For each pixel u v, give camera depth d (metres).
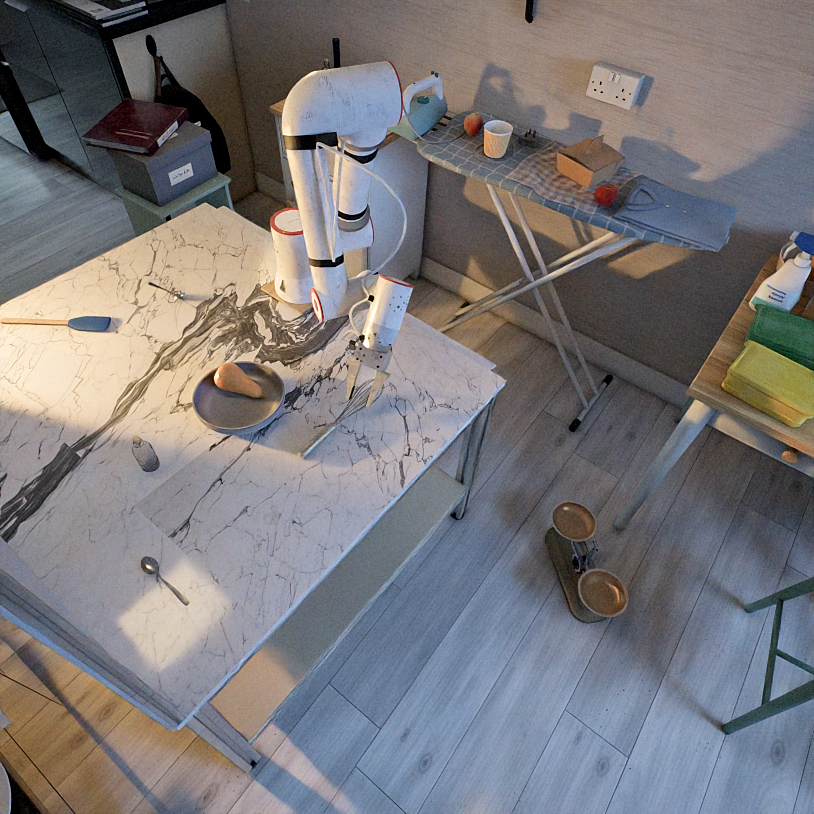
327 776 1.536
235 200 3.108
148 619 1.073
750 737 1.642
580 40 1.769
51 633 0.592
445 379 1.469
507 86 1.991
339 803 1.502
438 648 1.745
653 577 1.917
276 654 1.490
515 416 2.308
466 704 1.655
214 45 2.583
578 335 2.452
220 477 1.264
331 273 1.280
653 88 1.730
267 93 2.709
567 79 1.859
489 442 2.223
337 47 2.188
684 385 2.290
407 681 1.685
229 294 1.629
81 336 1.503
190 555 1.151
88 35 2.262
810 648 1.802
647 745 1.616
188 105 2.481
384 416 1.387
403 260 2.601
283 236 1.458
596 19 1.711
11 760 0.850
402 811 1.497
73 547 1.152
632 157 1.885
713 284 1.983
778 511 2.095
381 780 1.535
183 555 1.151
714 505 2.097
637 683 1.713
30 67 2.688
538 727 1.629
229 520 1.201
